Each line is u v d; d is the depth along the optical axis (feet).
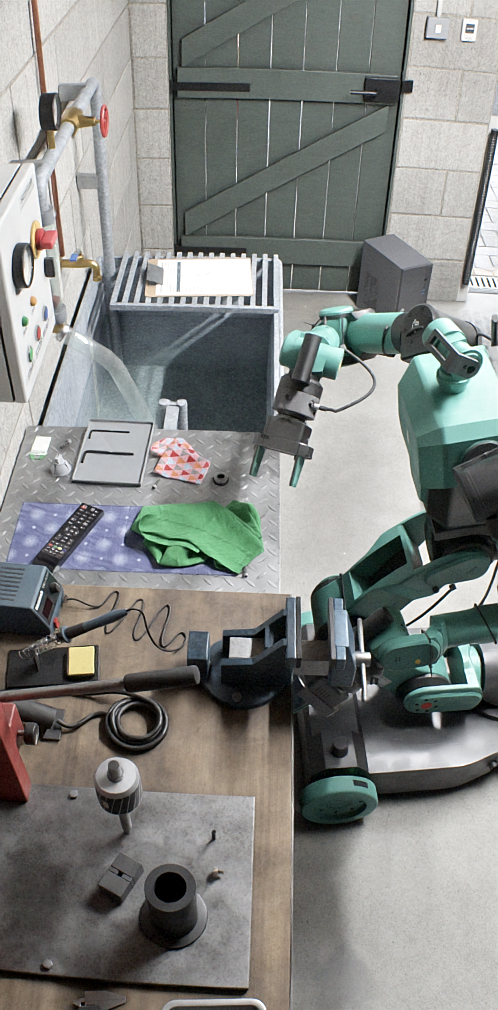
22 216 4.469
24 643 4.925
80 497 6.016
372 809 6.953
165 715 4.535
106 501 5.988
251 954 3.674
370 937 6.415
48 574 4.989
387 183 11.823
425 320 5.378
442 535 5.588
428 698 6.853
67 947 3.650
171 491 6.061
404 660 4.922
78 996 3.523
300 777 7.462
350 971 6.220
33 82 6.105
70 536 5.647
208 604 5.141
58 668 4.782
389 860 6.888
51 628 4.913
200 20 10.293
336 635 4.417
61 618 5.058
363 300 12.678
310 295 13.140
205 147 11.601
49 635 4.926
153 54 10.564
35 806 4.159
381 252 11.834
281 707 4.632
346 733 7.008
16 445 6.331
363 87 10.761
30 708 4.401
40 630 4.901
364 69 10.646
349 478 10.208
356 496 9.992
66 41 7.032
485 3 9.783
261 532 5.783
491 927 6.433
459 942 6.356
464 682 6.965
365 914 6.555
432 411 4.851
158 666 4.822
